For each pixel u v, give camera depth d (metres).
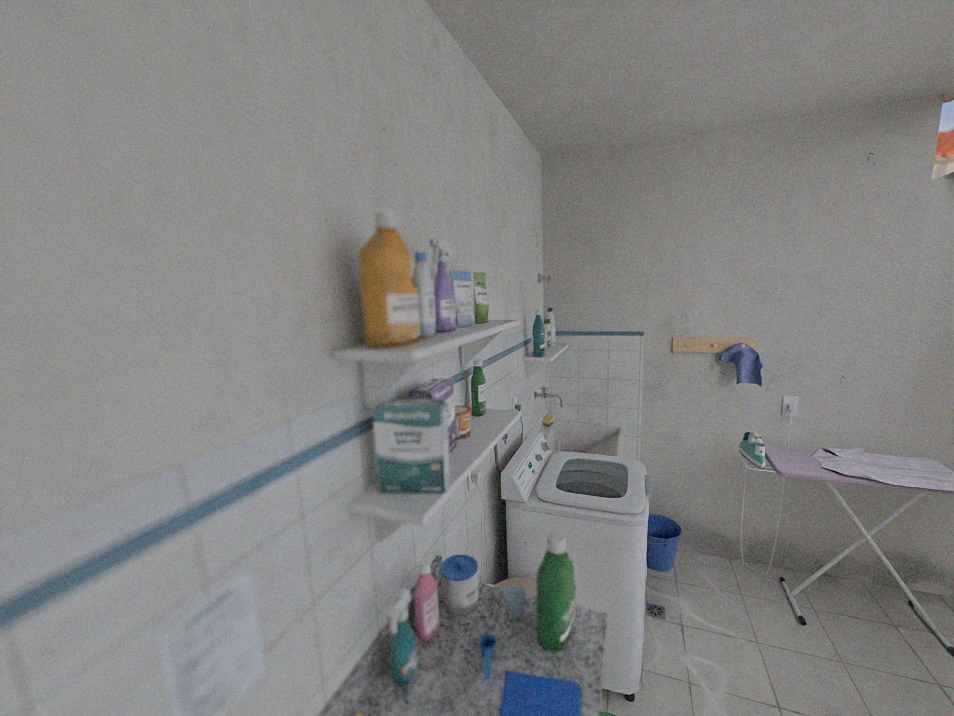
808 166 2.224
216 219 0.640
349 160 0.928
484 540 1.841
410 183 1.176
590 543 1.719
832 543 2.501
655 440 2.766
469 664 1.055
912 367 2.218
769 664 1.968
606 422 2.856
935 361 2.180
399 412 0.943
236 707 0.690
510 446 2.188
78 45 0.478
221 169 0.645
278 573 0.764
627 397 2.775
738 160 2.330
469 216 1.590
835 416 2.381
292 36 0.768
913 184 2.088
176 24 0.578
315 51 0.823
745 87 1.852
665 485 2.796
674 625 2.212
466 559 1.280
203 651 0.632
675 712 1.764
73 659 0.485
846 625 2.172
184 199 0.594
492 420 1.501
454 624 1.183
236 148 0.668
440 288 1.140
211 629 0.643
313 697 0.860
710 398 2.600
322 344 0.864
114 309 0.519
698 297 2.523
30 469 0.450
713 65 1.653
